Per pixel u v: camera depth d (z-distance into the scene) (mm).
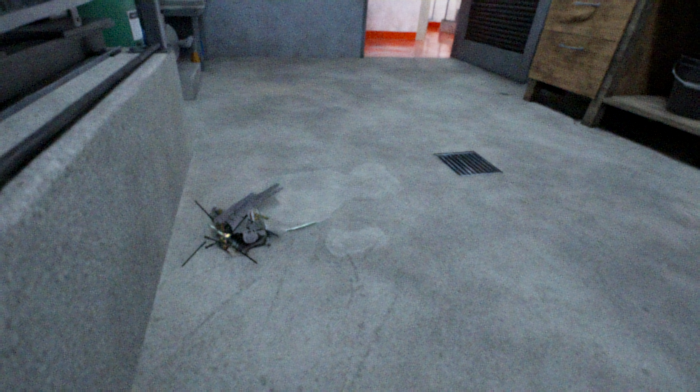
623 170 1349
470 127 1682
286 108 1774
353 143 1424
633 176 1306
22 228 317
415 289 746
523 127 1731
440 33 5669
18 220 313
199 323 642
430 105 1970
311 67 2697
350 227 926
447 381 572
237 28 2789
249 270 768
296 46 2987
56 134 457
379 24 4477
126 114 611
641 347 648
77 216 416
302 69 2615
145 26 960
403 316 682
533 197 1122
